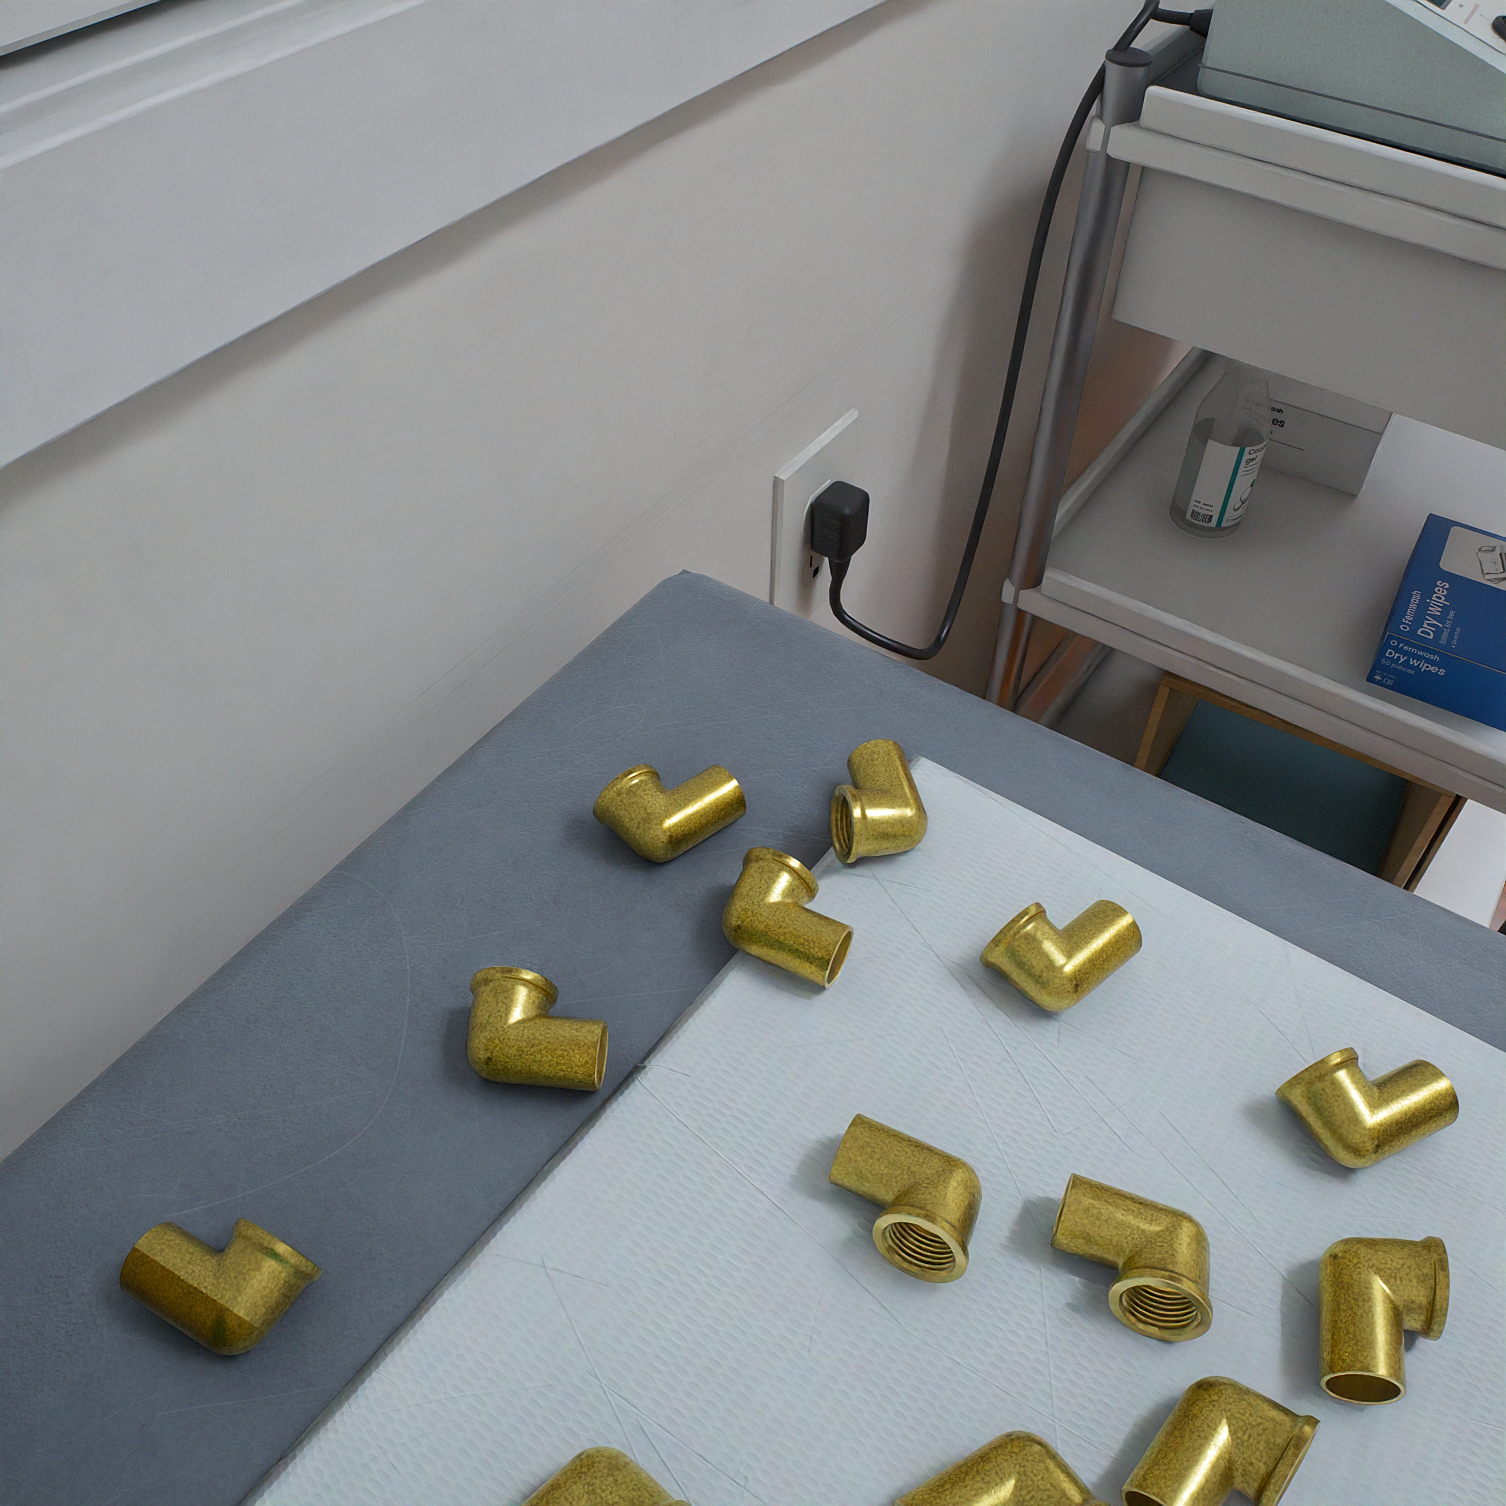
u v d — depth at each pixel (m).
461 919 0.457
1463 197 0.659
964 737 0.526
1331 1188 0.392
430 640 0.536
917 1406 0.347
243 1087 0.412
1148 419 1.109
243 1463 0.336
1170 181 0.762
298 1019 0.430
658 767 0.507
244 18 0.351
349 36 0.365
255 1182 0.390
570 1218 0.381
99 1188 0.389
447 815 0.492
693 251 0.576
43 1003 0.439
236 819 0.483
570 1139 0.398
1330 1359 0.343
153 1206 0.384
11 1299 0.364
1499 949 0.462
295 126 0.363
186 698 0.438
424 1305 0.363
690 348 0.606
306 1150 0.397
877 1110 0.407
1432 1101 0.390
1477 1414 0.347
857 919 0.456
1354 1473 0.337
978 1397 0.349
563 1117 0.406
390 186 0.400
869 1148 0.376
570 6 0.431
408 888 0.469
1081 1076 0.416
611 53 0.457
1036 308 0.969
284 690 0.476
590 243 0.515
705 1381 0.350
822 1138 0.400
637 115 0.483
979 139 0.769
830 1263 0.373
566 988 0.438
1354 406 1.048
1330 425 1.040
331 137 0.375
